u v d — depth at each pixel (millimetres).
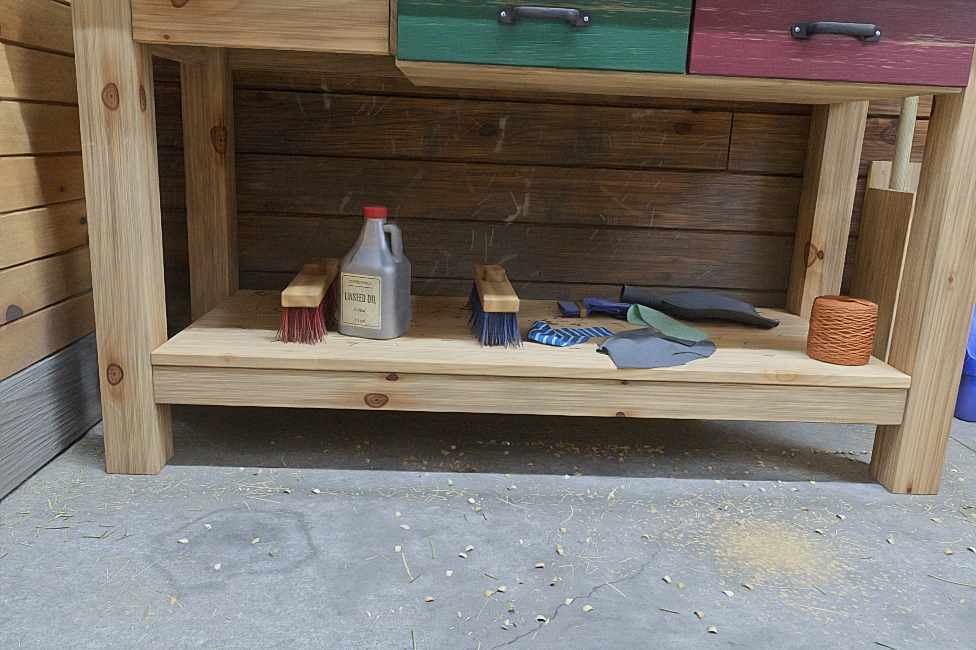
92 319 1498
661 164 1789
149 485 1298
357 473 1378
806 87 1266
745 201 1815
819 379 1335
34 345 1293
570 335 1496
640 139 1774
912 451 1372
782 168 1800
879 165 1789
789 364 1383
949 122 1264
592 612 1003
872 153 1799
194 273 1714
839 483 1426
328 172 1768
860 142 1694
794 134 1783
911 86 1229
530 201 1799
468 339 1455
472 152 1768
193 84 1621
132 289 1258
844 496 1373
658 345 1433
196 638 918
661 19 1174
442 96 1747
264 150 1755
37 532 1133
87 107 1190
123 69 1178
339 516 1222
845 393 1347
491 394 1326
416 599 1014
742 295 1869
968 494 1403
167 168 1754
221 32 1175
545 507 1282
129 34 1168
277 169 1763
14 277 1227
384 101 1736
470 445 1525
